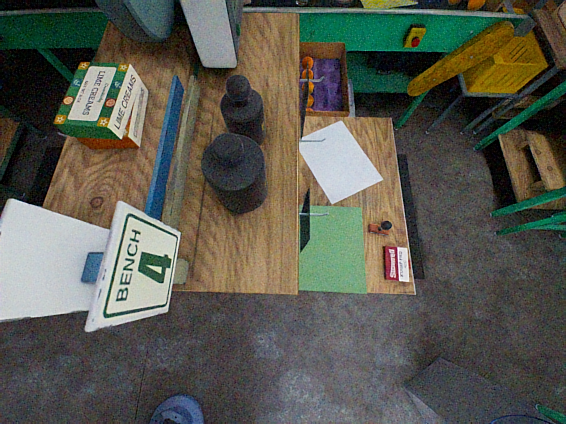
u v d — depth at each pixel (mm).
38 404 1338
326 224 664
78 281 260
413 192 1687
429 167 1745
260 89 440
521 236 1583
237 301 1485
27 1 1163
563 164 1399
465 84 1448
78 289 260
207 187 382
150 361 1394
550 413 1220
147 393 1347
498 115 1622
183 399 1310
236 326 1442
